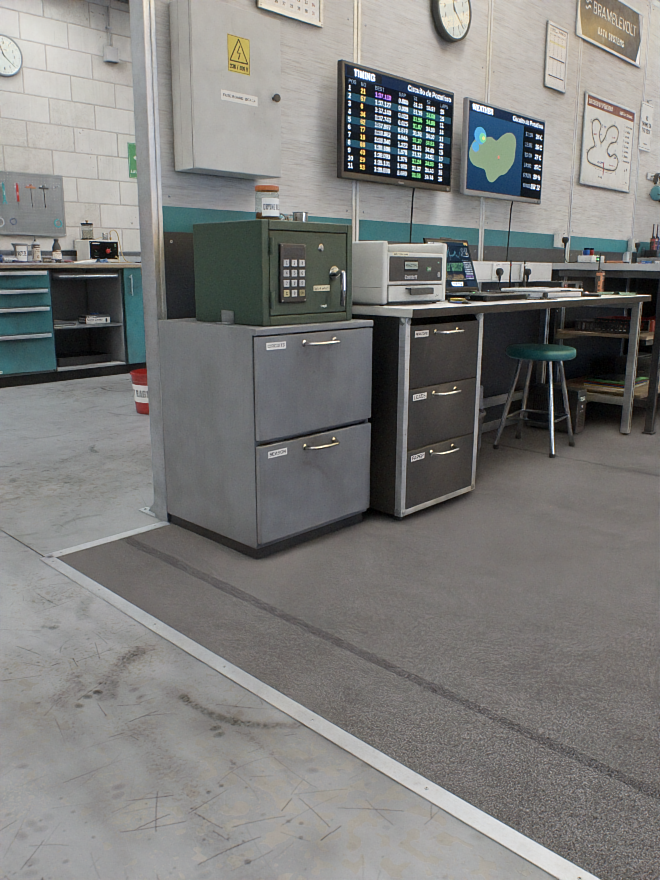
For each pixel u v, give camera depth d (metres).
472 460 2.776
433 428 2.555
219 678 1.567
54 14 5.638
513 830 1.135
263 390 2.076
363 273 2.470
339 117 2.686
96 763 1.291
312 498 2.297
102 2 5.896
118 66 6.093
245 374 2.084
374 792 1.225
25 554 2.235
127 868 1.061
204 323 2.213
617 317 4.515
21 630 1.766
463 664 1.626
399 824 1.152
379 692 1.518
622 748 1.335
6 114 5.514
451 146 3.178
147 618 1.828
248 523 2.191
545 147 3.912
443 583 2.046
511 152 3.524
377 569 2.140
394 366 2.411
